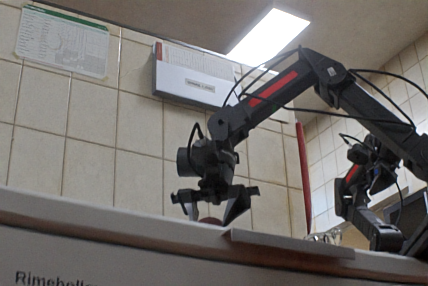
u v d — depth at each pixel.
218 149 1.205
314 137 4.789
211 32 3.899
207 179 1.210
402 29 3.910
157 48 2.088
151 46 2.093
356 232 6.109
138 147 1.889
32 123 1.738
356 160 1.594
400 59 4.109
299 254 1.095
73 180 1.729
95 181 1.763
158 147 1.926
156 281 0.936
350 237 6.037
